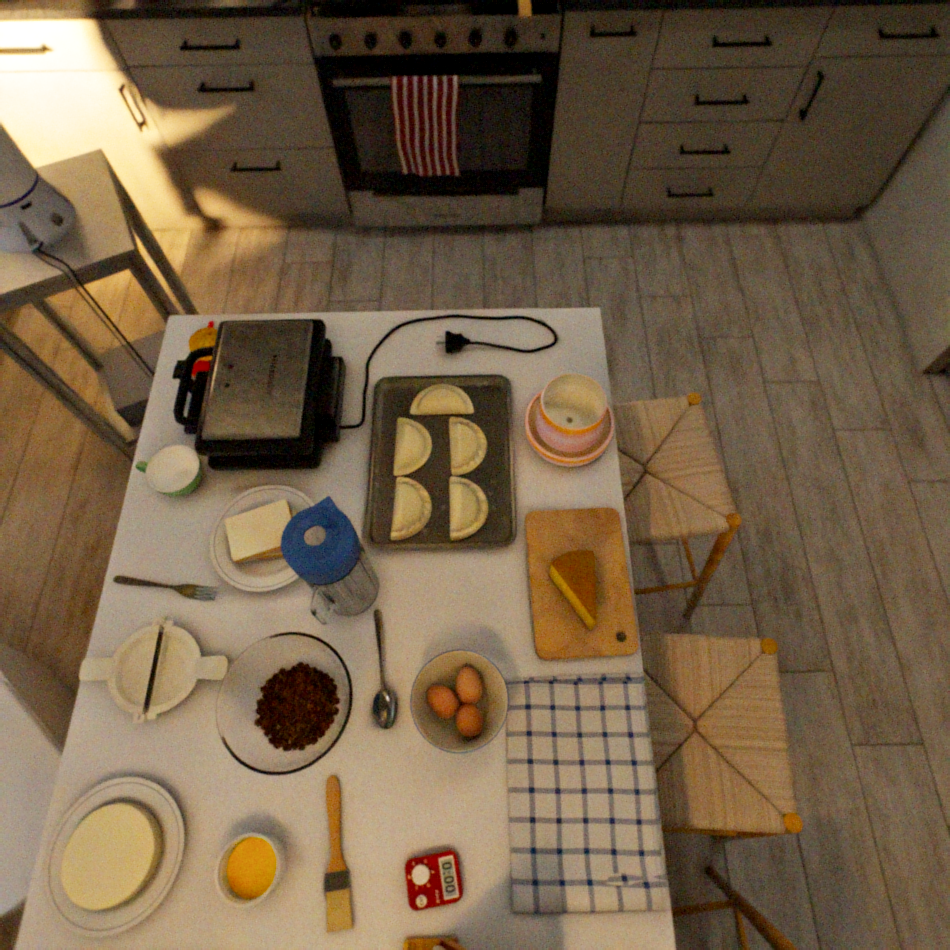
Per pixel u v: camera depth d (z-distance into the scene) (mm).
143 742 1014
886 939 1634
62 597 2037
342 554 888
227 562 1123
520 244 2662
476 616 1096
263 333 1215
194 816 969
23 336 2483
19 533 2131
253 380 1169
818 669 1922
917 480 2186
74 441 2280
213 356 1210
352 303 2536
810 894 1678
